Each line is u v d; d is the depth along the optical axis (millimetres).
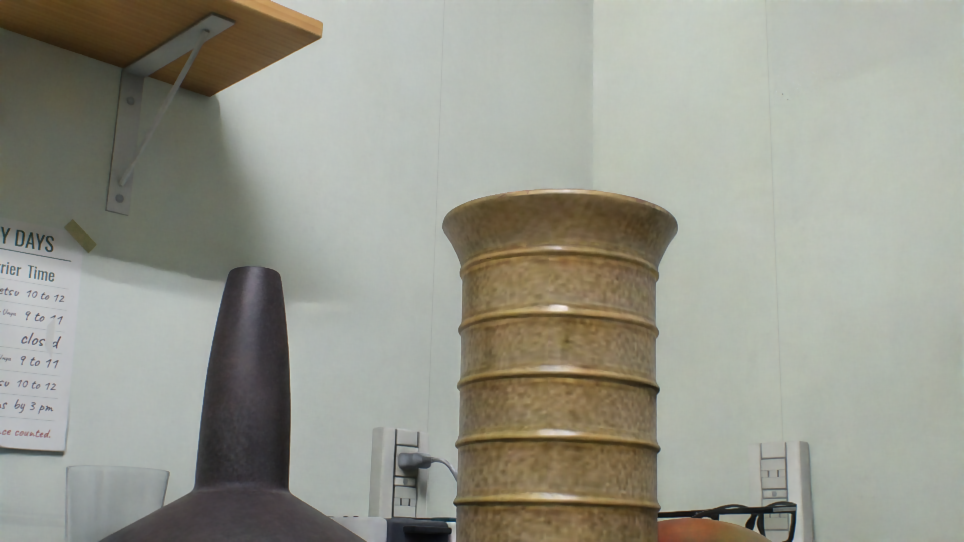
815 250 1365
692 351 1469
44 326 1060
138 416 1111
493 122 1534
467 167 1485
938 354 1229
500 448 744
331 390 1276
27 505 1024
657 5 1634
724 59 1524
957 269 1232
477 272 794
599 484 729
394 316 1357
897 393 1255
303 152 1304
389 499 1278
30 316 1053
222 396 720
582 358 746
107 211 1125
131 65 1145
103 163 1130
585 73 1690
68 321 1076
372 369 1321
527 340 753
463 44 1518
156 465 1116
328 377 1276
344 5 1384
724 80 1517
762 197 1436
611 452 737
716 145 1506
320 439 1254
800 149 1408
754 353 1400
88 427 1075
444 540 1024
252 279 750
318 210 1305
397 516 1280
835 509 1282
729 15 1533
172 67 1153
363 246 1342
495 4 1576
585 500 722
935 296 1244
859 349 1298
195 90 1209
